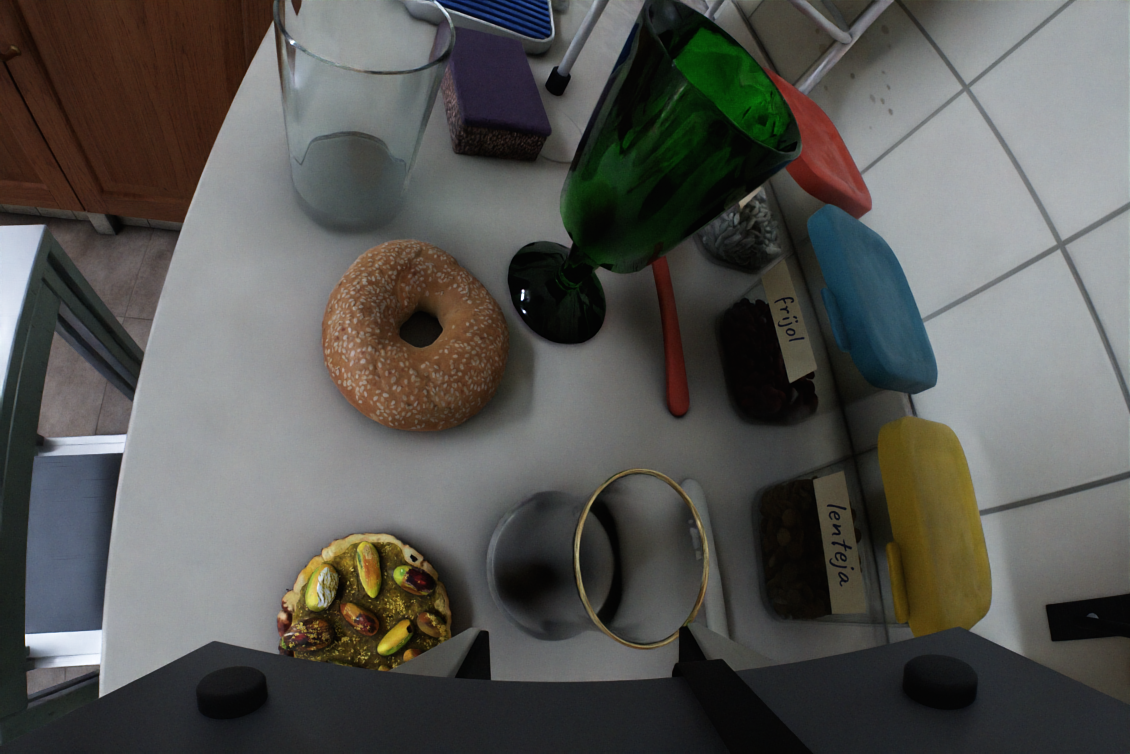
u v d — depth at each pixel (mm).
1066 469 206
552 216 280
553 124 316
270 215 195
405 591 159
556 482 218
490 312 206
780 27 450
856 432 352
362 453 181
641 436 252
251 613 140
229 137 196
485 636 82
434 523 185
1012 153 241
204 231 176
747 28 488
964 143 274
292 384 176
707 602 211
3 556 188
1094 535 185
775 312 260
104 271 803
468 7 303
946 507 189
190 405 153
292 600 140
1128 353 176
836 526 209
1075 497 199
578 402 241
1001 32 236
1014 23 226
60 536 470
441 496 191
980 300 268
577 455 229
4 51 393
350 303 174
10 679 170
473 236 247
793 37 433
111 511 523
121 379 420
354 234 213
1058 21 196
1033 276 232
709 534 233
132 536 127
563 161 305
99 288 787
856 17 357
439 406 181
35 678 506
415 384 175
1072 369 207
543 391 233
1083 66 187
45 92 478
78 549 480
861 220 366
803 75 424
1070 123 201
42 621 419
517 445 216
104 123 571
